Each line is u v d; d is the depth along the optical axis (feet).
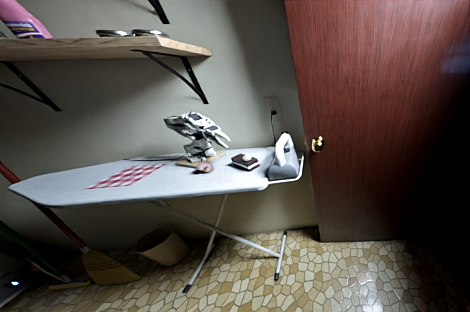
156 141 2.555
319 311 2.835
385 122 2.117
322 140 2.245
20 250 3.406
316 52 1.648
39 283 3.396
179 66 2.026
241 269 3.505
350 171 2.612
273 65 2.130
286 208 3.861
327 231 3.674
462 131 2.216
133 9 1.699
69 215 3.246
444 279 3.203
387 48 1.639
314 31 1.548
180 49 1.528
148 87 2.120
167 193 1.677
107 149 2.543
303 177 3.342
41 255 2.955
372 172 2.633
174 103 2.265
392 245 3.873
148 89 2.133
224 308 2.918
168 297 3.096
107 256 3.056
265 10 1.814
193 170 2.080
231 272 3.458
